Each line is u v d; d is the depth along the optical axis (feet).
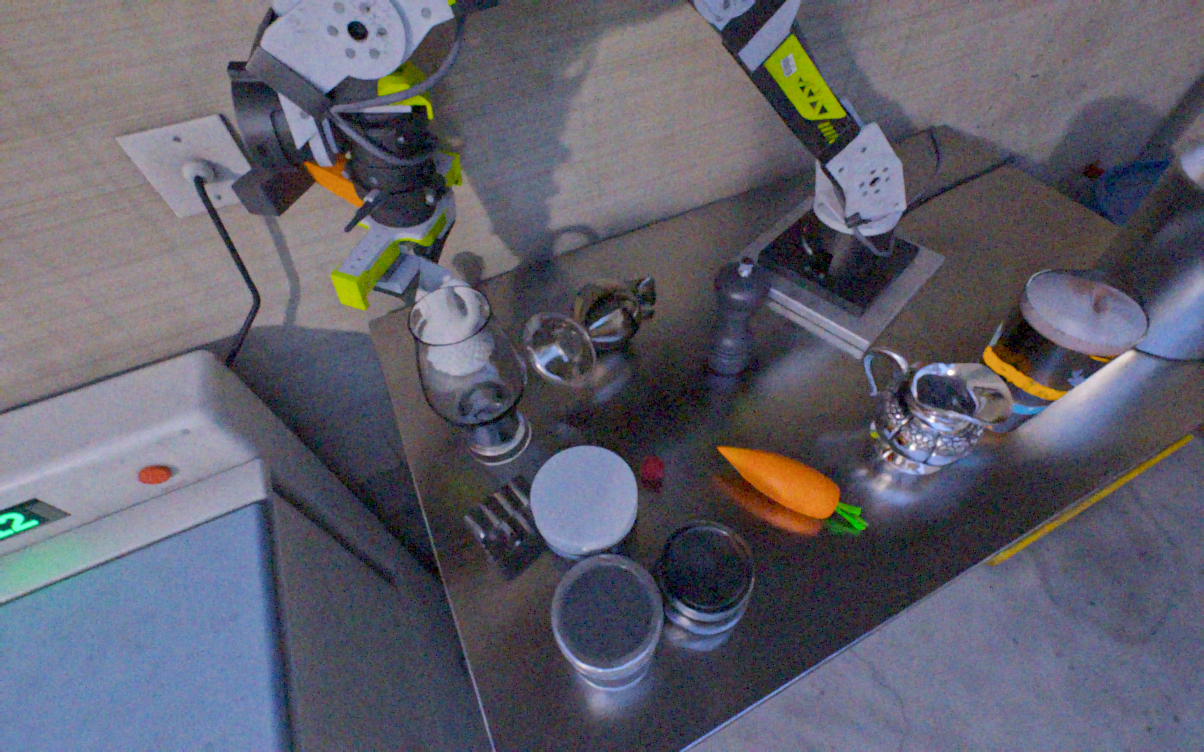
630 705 1.309
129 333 1.806
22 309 1.613
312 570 1.869
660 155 2.274
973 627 3.906
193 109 1.457
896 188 1.814
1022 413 1.618
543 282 2.224
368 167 1.313
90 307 1.694
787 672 1.343
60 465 1.545
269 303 1.956
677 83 2.066
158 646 1.477
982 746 3.479
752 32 1.295
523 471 1.699
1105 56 3.246
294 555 1.780
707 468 1.689
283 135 1.191
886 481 1.647
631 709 1.303
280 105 1.159
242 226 1.726
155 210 1.586
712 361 1.885
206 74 1.417
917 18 2.373
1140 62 3.475
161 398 1.665
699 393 1.864
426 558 3.915
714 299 2.139
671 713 1.296
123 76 1.348
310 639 1.655
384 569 2.814
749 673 1.344
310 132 1.180
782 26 1.305
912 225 2.386
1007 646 3.825
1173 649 3.787
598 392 1.878
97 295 1.679
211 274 1.790
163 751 1.331
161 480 1.702
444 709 2.729
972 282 2.160
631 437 1.765
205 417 1.646
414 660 2.575
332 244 1.904
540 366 1.760
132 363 1.885
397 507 3.273
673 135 2.231
